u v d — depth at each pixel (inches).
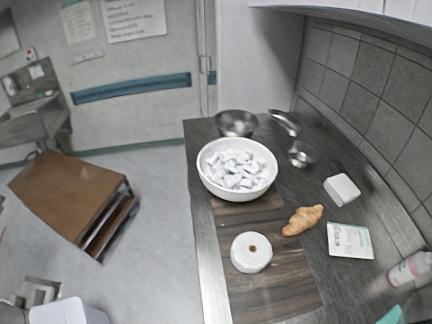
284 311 11.94
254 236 15.79
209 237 18.30
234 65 31.59
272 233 17.71
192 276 46.17
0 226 57.46
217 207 20.80
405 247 11.72
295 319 11.28
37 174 55.42
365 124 18.70
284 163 25.23
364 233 15.03
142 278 46.18
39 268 46.27
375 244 14.23
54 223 40.64
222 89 34.99
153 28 54.65
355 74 18.51
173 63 64.49
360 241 14.30
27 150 82.33
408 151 12.40
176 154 84.71
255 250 15.03
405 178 12.97
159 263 49.46
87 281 44.85
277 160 25.79
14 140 55.90
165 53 61.64
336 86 22.93
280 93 35.81
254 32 27.43
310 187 21.60
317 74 26.74
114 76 65.17
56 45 52.71
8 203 67.43
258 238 15.59
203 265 16.17
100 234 50.18
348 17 11.13
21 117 50.43
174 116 79.92
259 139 29.74
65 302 28.44
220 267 15.88
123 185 72.93
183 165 79.08
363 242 14.18
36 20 44.18
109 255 51.40
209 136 31.19
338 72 21.71
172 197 67.13
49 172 55.71
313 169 23.84
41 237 55.22
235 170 20.95
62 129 71.08
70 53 56.04
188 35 57.84
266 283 14.10
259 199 21.05
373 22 8.55
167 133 85.50
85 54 56.99
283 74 32.93
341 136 23.30
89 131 80.23
